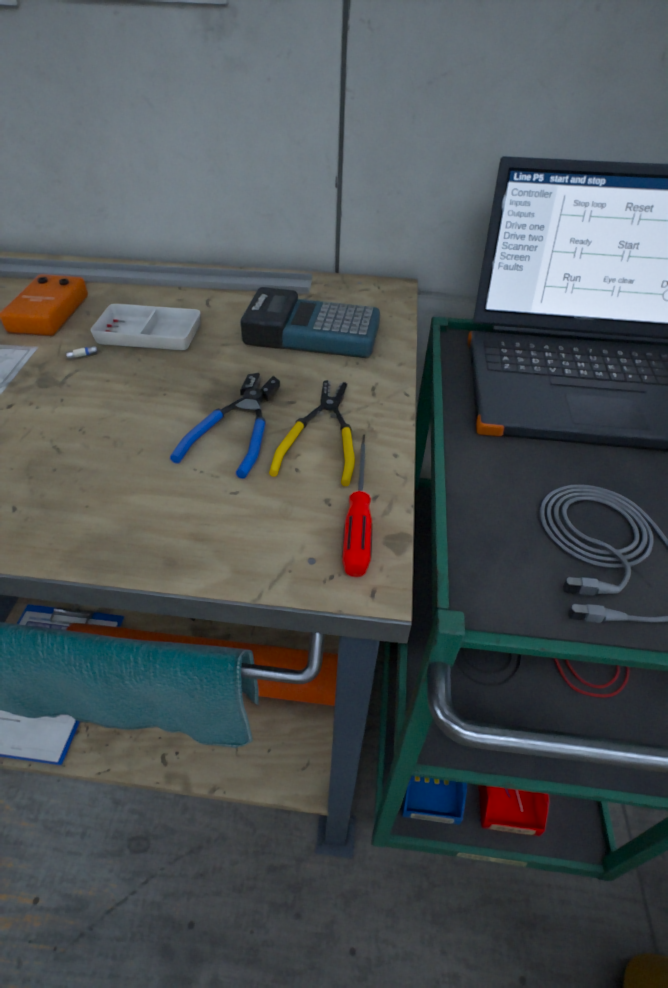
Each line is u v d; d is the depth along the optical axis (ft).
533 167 2.371
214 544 1.727
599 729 2.603
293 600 1.593
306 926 3.467
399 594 1.611
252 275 2.930
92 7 2.361
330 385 2.269
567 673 2.791
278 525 1.782
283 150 2.645
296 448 2.031
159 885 3.602
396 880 3.635
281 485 1.903
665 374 2.481
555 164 2.358
